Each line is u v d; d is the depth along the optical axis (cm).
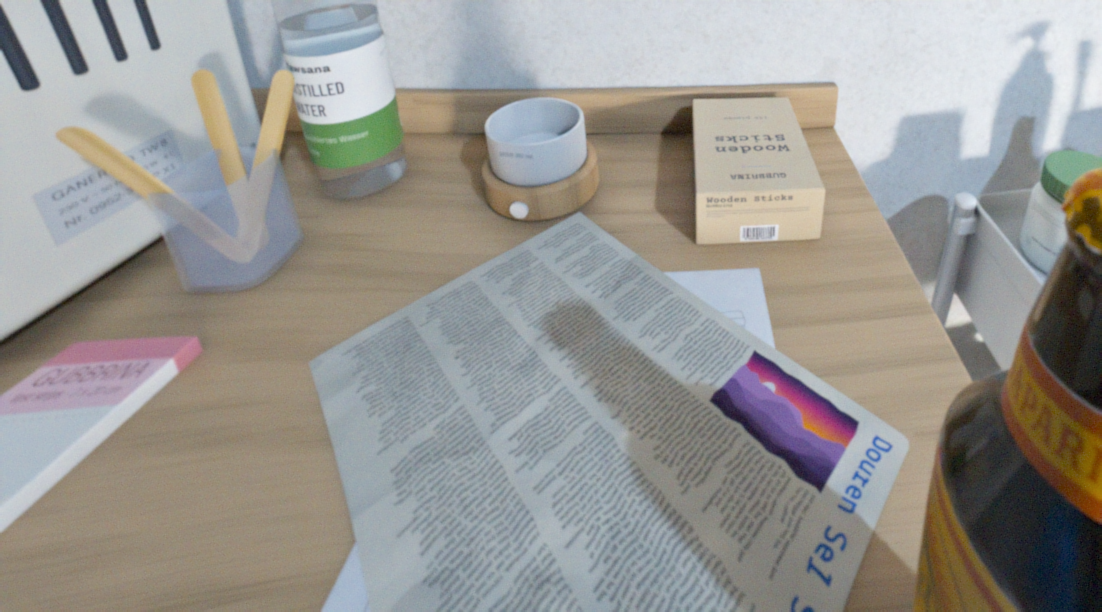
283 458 24.2
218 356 29.2
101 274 33.5
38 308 30.6
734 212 39.6
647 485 23.2
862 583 20.0
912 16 57.0
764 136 47.0
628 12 54.9
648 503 22.5
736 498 22.7
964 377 28.4
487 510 22.1
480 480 23.2
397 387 27.5
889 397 27.4
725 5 55.4
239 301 32.9
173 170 37.3
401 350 29.8
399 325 31.5
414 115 54.8
